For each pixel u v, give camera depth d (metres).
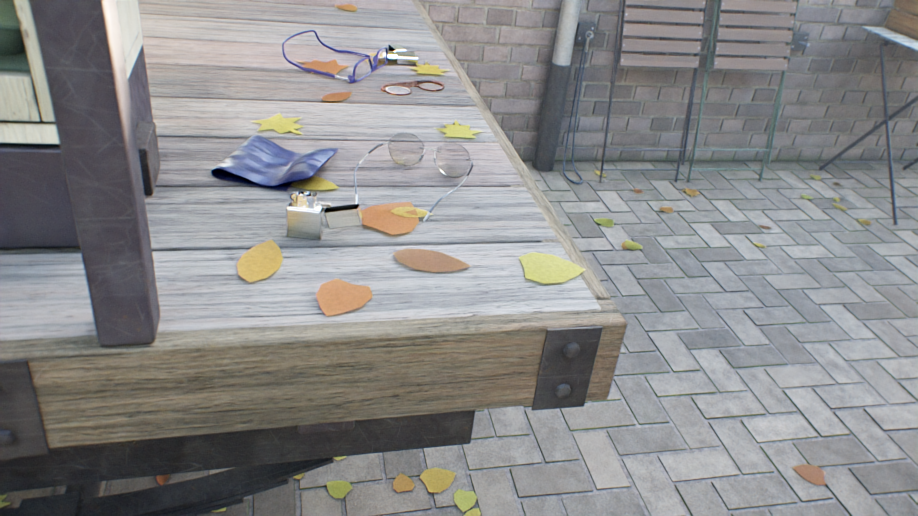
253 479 1.231
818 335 2.635
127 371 0.666
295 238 0.838
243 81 1.229
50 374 0.650
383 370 0.732
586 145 3.667
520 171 1.061
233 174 0.943
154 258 0.775
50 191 0.728
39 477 1.113
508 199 0.980
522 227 0.919
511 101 3.445
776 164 3.946
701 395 2.292
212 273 0.764
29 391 0.650
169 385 0.684
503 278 0.816
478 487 1.885
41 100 0.684
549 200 3.301
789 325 2.673
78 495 1.212
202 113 1.101
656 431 2.130
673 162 3.817
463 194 0.977
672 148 3.785
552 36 3.334
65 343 0.654
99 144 0.560
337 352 0.707
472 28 3.228
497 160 1.081
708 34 3.504
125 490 1.771
